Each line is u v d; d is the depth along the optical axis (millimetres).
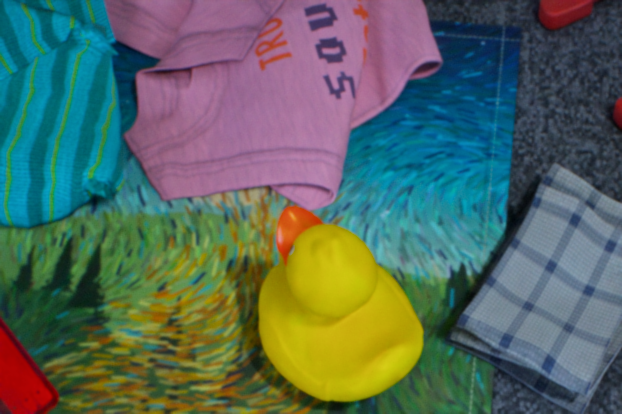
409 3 661
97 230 618
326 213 625
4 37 639
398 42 649
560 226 597
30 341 590
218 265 611
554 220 598
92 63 634
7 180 596
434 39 676
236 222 622
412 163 640
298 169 622
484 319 572
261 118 635
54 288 603
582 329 576
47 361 585
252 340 593
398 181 635
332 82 636
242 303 601
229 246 615
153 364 586
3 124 606
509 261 590
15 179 596
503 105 658
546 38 680
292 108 633
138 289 604
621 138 651
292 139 627
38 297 600
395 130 649
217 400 578
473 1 691
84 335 592
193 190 627
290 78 637
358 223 623
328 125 629
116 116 627
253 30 654
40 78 627
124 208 624
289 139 628
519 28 681
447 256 616
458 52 673
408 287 607
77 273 607
